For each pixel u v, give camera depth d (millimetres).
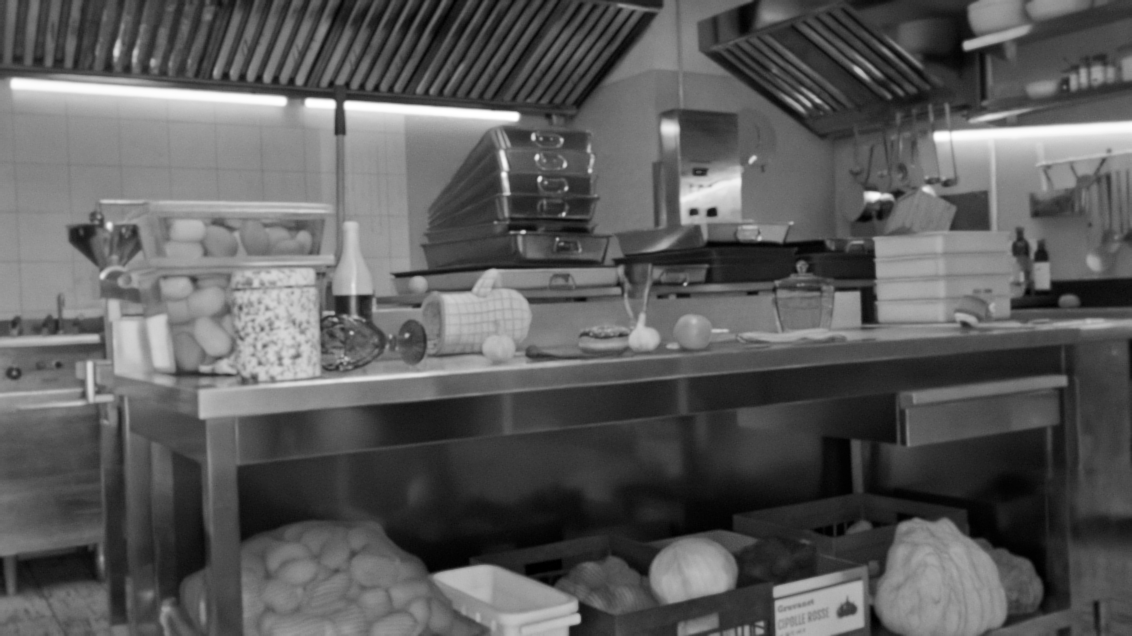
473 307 2311
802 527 2932
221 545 1501
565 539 2662
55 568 4173
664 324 2740
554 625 1885
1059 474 2539
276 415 1547
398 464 2431
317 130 5011
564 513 2661
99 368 2375
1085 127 4440
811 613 2266
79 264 4472
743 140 5377
